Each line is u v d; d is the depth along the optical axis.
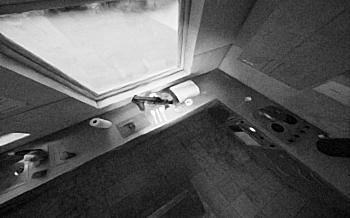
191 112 1.785
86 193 1.556
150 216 1.287
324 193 1.111
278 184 1.599
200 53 1.295
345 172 0.994
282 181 1.619
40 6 0.538
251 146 1.598
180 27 1.021
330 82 0.670
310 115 1.226
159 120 1.321
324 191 1.096
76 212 1.442
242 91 1.587
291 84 0.943
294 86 0.935
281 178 1.641
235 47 1.429
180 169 1.720
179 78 1.559
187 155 1.839
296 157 1.070
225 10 0.929
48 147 1.145
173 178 1.652
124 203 1.490
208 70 1.813
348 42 0.606
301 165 1.124
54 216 1.422
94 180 1.645
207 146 1.922
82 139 1.192
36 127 1.033
